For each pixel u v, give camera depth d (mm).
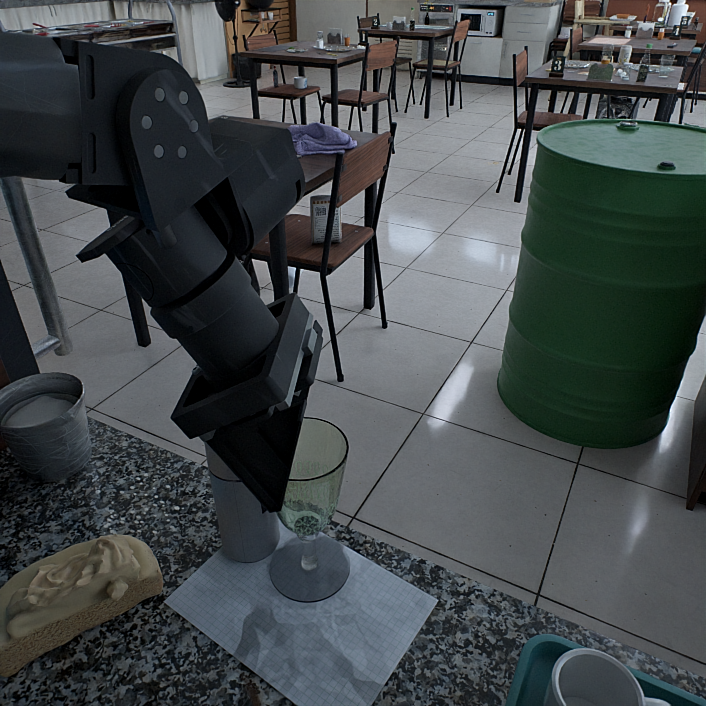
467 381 2232
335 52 4320
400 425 2024
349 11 8284
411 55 8178
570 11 6939
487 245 3283
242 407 343
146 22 5595
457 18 7198
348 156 1827
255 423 360
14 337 631
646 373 1769
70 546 483
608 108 4937
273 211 368
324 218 2090
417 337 2491
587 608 1454
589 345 1751
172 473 592
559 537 1632
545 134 1798
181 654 438
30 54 225
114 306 2717
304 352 384
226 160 312
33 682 422
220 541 523
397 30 5598
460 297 2783
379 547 518
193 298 332
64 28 4935
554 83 3387
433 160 4654
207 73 7507
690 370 2289
